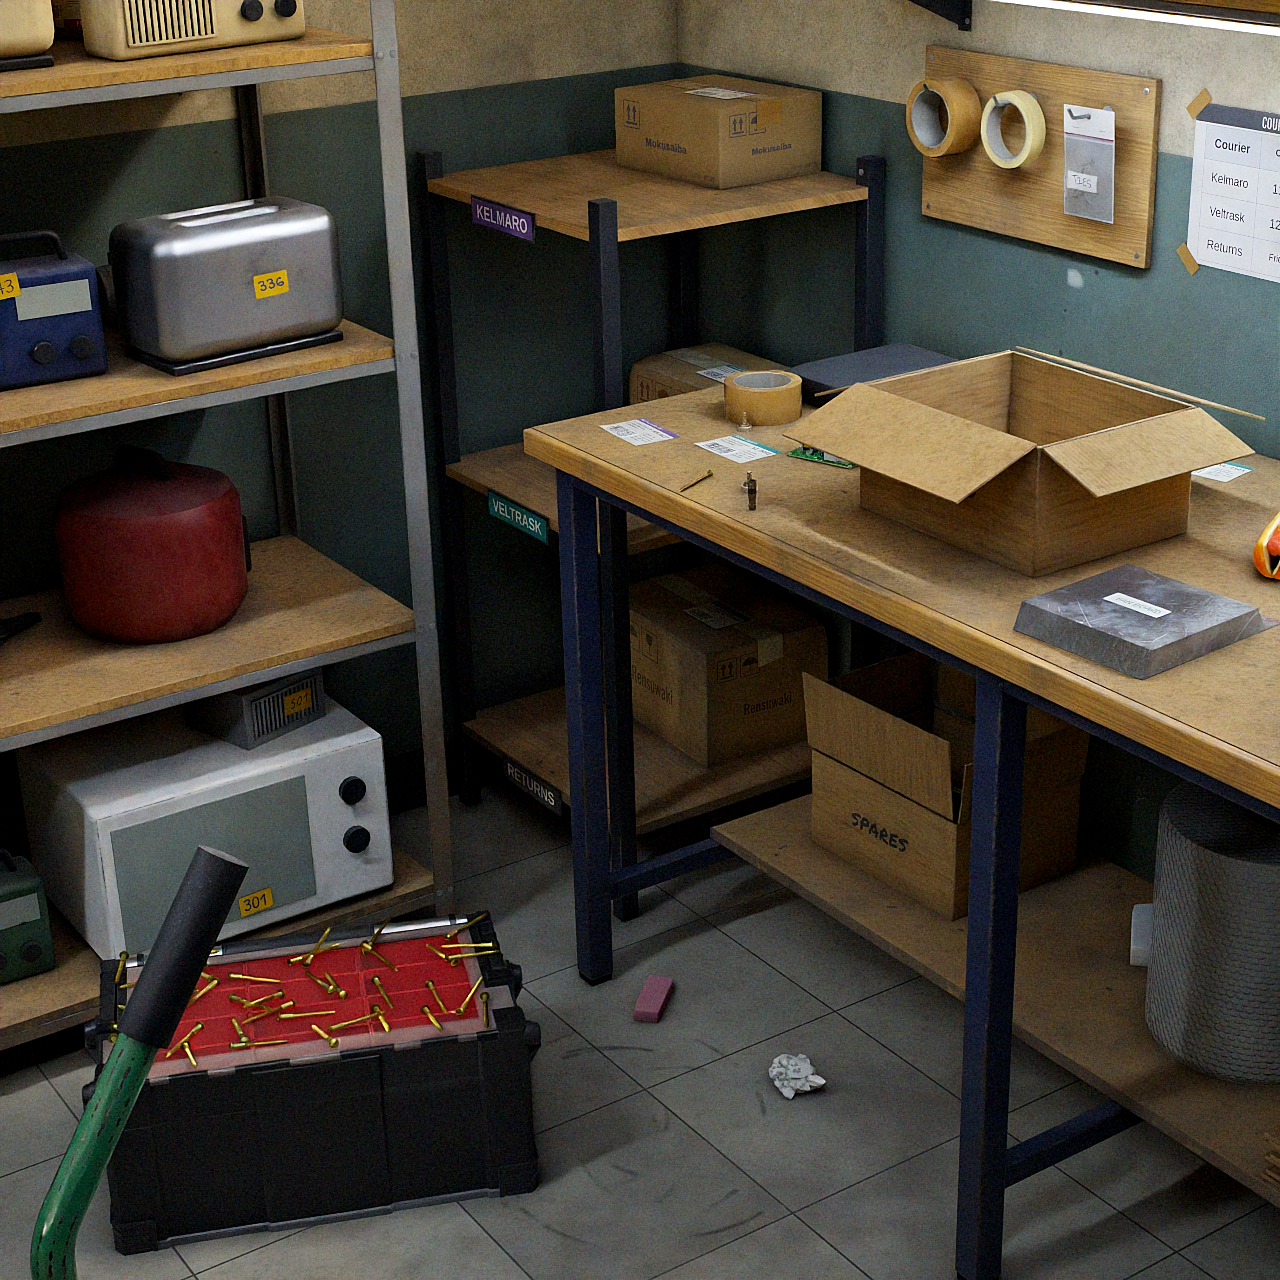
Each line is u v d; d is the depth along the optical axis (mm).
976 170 3051
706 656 3454
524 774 3553
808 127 3288
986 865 2365
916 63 3120
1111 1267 2620
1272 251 2663
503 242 3524
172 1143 2651
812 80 3325
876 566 2429
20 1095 3011
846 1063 3030
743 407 2915
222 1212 2704
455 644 3660
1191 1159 2810
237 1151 2675
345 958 2908
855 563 2439
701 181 3253
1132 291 2875
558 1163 2837
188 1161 2666
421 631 3124
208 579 3042
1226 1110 2569
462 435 3595
